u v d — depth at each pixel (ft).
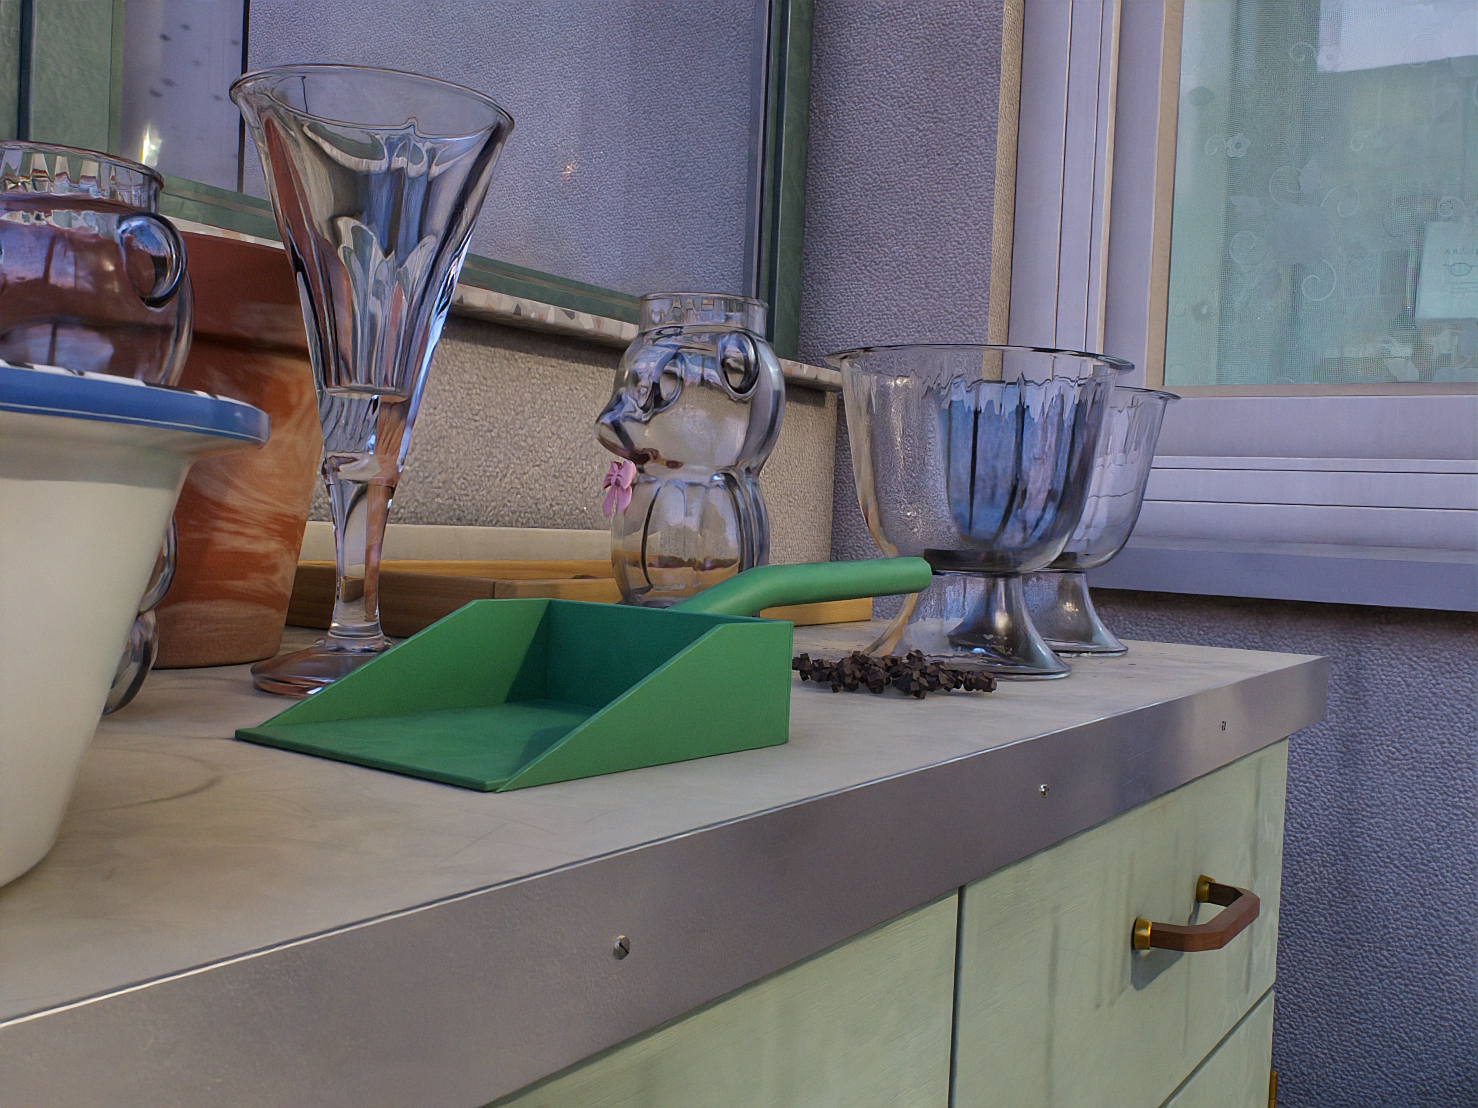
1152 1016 1.999
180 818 0.888
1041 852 1.598
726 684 1.220
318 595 2.258
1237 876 2.375
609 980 0.841
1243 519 3.937
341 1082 0.670
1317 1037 3.690
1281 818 2.637
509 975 0.766
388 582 2.182
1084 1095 1.768
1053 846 1.630
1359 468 3.787
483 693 1.405
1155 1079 2.028
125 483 0.681
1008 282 4.295
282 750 1.146
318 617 2.258
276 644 1.799
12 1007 0.551
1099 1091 1.817
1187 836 2.103
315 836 0.856
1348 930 3.651
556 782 1.062
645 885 0.866
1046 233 4.244
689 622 1.362
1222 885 2.141
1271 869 2.589
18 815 0.688
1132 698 1.796
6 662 0.636
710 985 0.933
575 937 0.812
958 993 1.430
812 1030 1.174
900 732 1.404
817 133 4.496
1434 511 3.680
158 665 1.632
